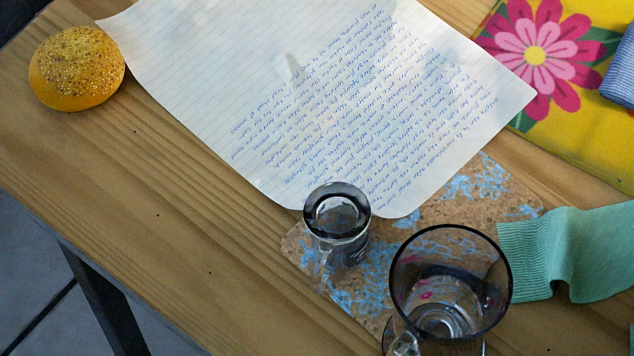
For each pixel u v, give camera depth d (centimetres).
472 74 110.1
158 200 106.6
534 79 109.7
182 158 108.2
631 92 107.7
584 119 107.9
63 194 107.2
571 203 105.1
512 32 111.8
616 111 108.2
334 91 110.3
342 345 100.8
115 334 150.0
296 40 112.6
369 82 110.5
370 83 110.5
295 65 111.5
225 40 112.7
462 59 110.8
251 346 101.0
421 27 112.7
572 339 100.3
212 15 113.9
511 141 107.7
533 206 104.8
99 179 107.7
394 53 111.7
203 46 112.6
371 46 112.0
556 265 99.4
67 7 115.0
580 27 111.7
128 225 105.8
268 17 113.7
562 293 101.9
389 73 110.8
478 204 105.0
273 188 106.6
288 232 104.6
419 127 108.1
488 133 107.7
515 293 101.8
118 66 109.7
